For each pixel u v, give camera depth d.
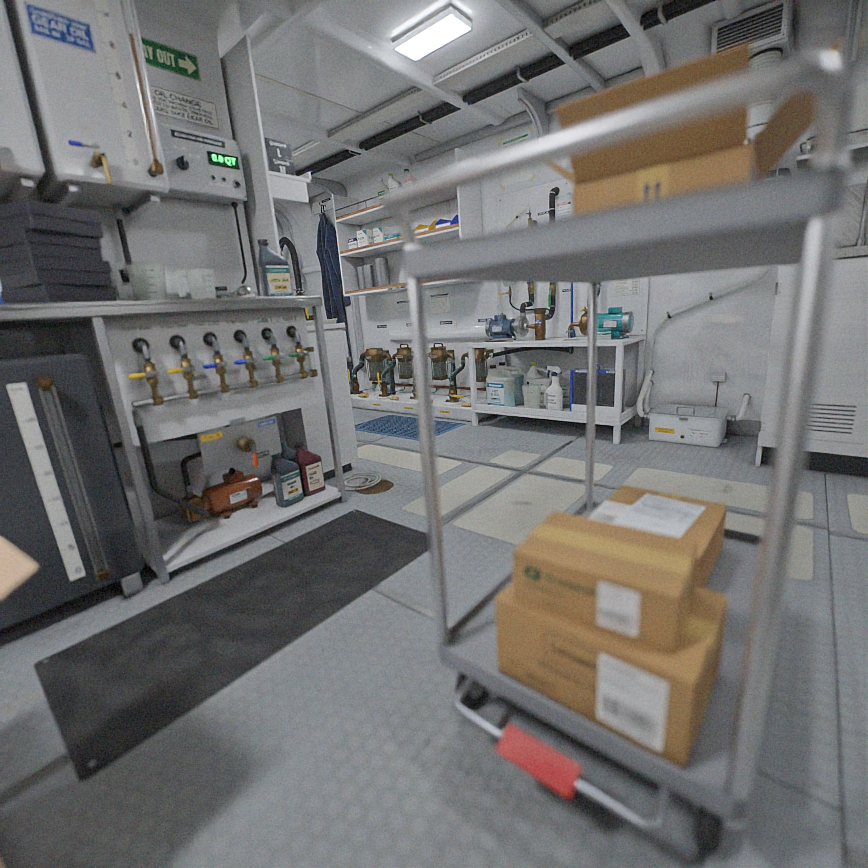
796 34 1.893
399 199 0.554
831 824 0.630
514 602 0.720
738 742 0.507
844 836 0.614
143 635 1.156
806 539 1.365
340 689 0.945
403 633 1.101
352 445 2.319
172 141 1.583
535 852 0.630
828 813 0.644
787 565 0.439
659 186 0.717
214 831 0.687
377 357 3.910
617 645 0.612
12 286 1.202
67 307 1.127
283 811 0.710
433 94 2.302
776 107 1.924
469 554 1.440
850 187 1.907
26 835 0.694
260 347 1.637
